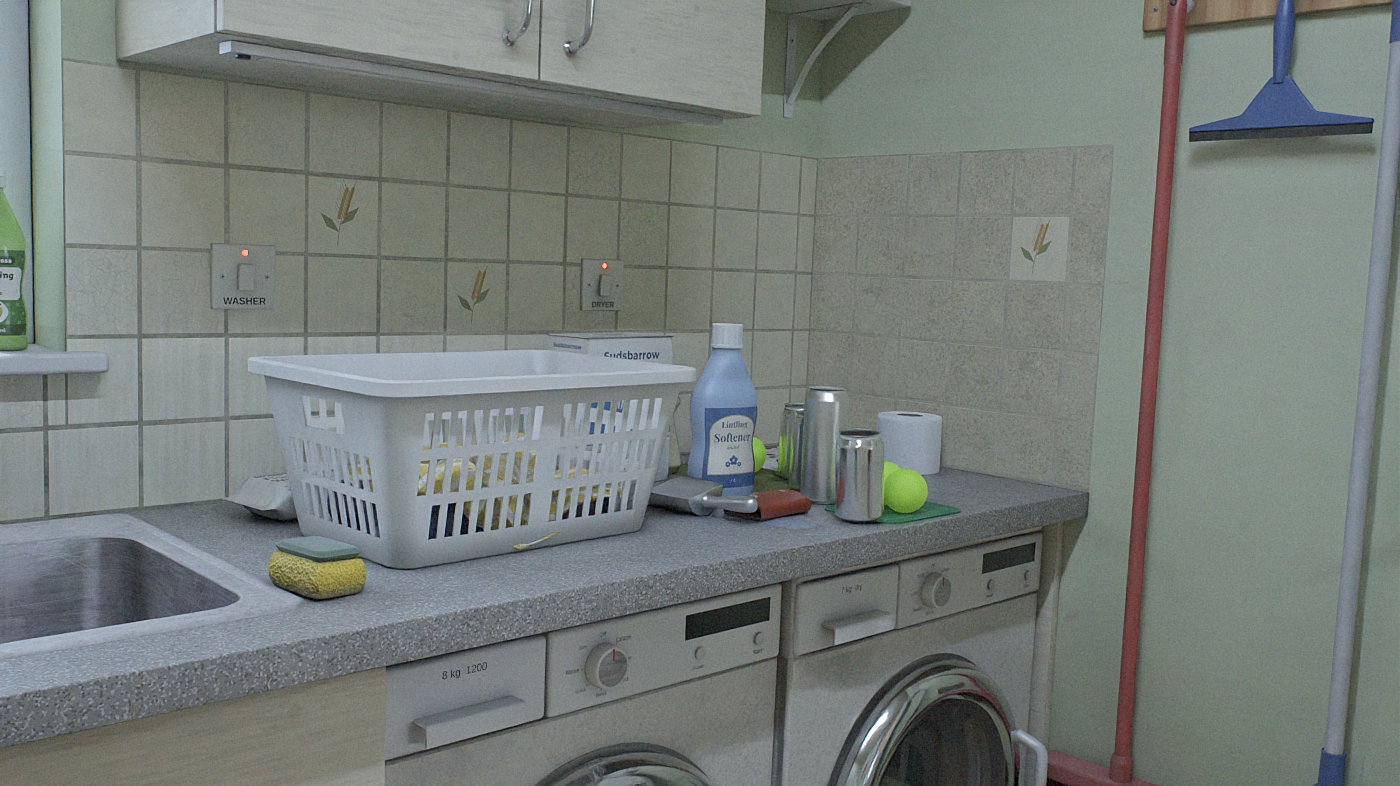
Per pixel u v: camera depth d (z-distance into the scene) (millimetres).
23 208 1562
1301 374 1750
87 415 1526
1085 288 1988
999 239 2100
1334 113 1664
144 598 1398
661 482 1930
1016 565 1983
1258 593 1808
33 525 1461
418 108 1792
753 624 1600
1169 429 1896
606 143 2033
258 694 1100
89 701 963
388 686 1238
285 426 1439
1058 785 1999
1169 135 1818
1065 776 1978
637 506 1553
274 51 1364
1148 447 1869
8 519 1477
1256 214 1786
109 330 1533
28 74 1551
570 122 1980
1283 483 1775
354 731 1170
